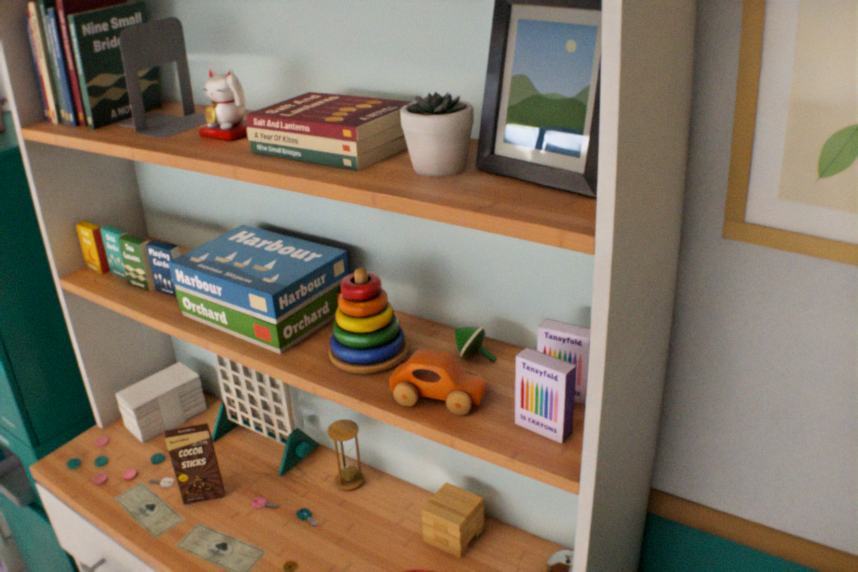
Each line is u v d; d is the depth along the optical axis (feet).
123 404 5.015
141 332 5.341
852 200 2.582
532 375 2.977
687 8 2.518
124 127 3.993
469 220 2.611
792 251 2.778
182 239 4.983
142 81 4.188
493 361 3.550
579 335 3.104
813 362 2.916
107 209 4.885
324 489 4.582
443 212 2.663
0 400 5.226
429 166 2.899
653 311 2.902
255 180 3.169
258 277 3.751
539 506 4.045
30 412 5.137
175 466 4.363
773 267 2.870
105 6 4.008
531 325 3.593
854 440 2.929
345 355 3.523
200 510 4.449
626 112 2.198
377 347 3.526
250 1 3.795
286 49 3.786
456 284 3.761
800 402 3.015
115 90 4.054
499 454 2.983
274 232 4.401
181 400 5.184
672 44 2.447
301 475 4.707
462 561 4.008
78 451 4.987
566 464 2.897
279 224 4.347
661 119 2.497
